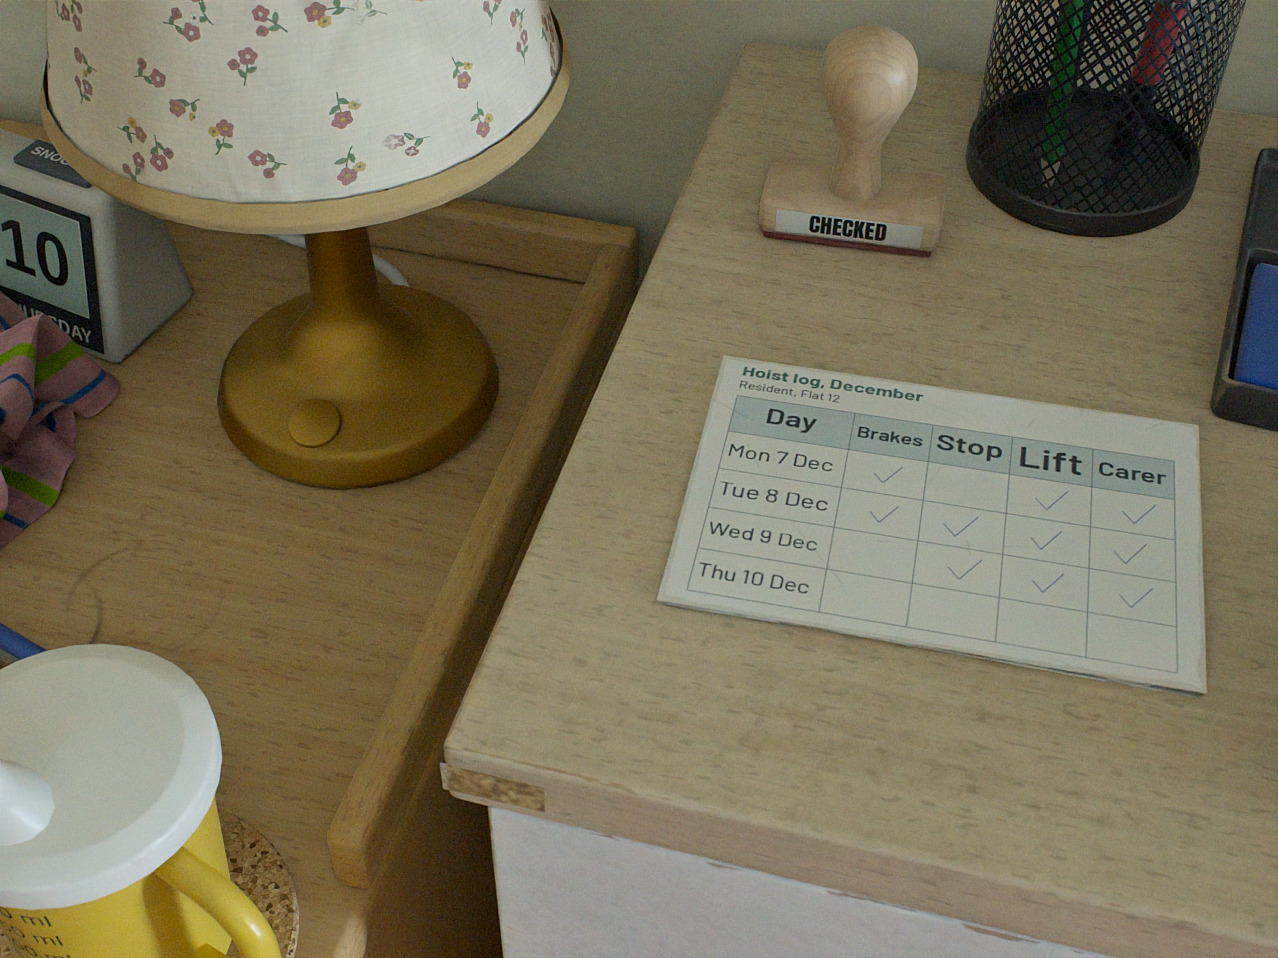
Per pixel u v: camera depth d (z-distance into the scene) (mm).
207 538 650
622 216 776
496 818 446
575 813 430
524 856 456
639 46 710
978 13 658
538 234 747
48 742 454
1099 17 603
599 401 516
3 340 670
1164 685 437
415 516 659
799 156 610
